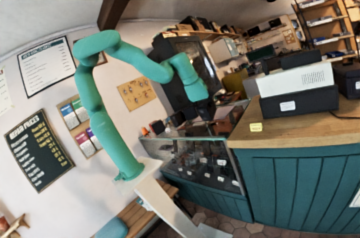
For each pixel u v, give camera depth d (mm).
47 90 727
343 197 249
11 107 478
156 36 1259
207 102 659
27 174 523
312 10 825
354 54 575
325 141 259
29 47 552
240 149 523
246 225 838
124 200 1099
